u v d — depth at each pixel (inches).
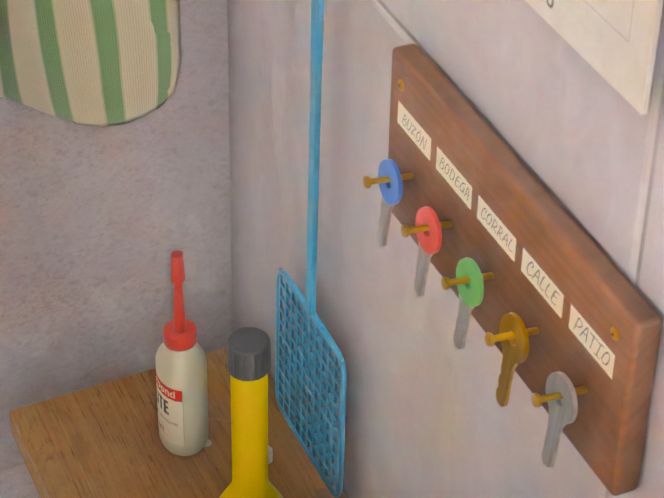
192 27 45.88
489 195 33.19
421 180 35.84
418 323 39.24
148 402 48.16
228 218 49.70
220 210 49.42
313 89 39.97
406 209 36.85
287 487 45.99
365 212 40.60
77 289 48.43
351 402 44.21
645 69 27.55
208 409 48.10
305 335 44.13
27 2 40.07
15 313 47.84
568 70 30.75
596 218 31.01
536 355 32.89
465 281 33.45
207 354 49.86
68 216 47.05
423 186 35.81
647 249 29.68
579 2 28.91
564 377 30.98
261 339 41.67
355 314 42.61
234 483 43.76
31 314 48.11
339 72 40.16
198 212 49.08
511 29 32.30
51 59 41.11
